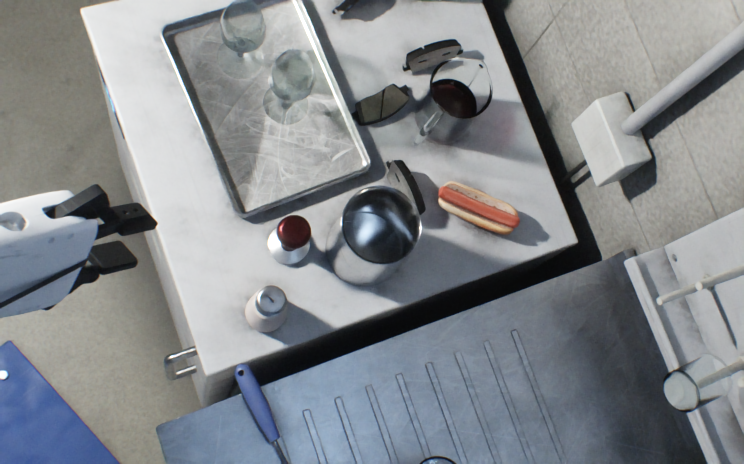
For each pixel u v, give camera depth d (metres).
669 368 1.384
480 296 1.983
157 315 2.291
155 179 1.490
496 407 1.491
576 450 1.502
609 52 1.431
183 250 1.474
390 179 1.560
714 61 1.160
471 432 1.475
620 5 1.368
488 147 1.617
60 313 2.249
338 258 1.451
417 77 1.619
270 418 1.397
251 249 1.496
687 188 1.351
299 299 1.493
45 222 0.872
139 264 2.309
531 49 1.661
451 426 1.468
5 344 2.200
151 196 1.483
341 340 1.742
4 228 0.848
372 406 1.450
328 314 1.498
